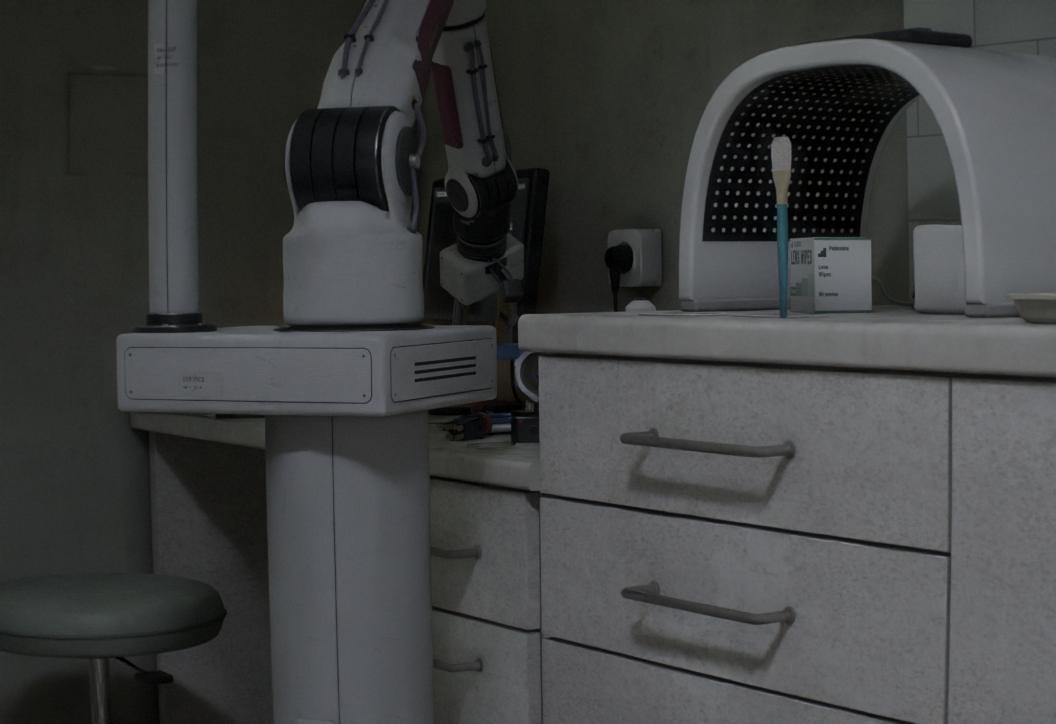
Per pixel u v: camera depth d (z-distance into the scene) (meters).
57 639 2.546
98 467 3.137
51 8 3.071
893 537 1.695
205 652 3.199
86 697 3.131
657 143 2.876
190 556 3.182
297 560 2.082
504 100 3.202
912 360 1.656
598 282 3.007
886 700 1.705
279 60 3.288
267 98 3.279
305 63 3.314
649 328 1.955
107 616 2.558
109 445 3.146
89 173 3.116
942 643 1.647
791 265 2.120
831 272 2.031
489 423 2.552
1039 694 1.556
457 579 2.362
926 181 2.417
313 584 2.075
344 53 2.180
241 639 3.233
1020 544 1.572
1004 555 1.587
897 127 2.469
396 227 2.118
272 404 2.031
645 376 1.980
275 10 3.281
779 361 1.799
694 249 2.162
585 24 3.012
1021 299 1.624
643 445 1.918
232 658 3.225
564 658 2.111
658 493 1.968
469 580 2.340
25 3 3.047
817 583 1.777
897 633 1.693
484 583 2.313
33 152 3.064
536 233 2.892
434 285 3.172
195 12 2.135
